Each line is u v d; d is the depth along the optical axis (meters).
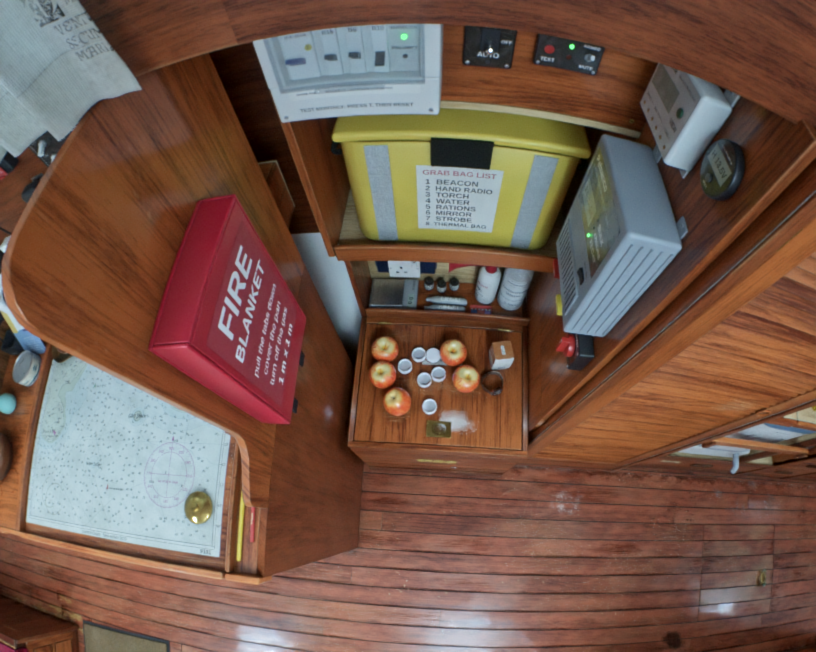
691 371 0.567
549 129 0.489
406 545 1.554
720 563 1.538
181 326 0.316
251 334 0.441
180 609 1.512
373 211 0.678
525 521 1.566
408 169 0.567
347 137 0.492
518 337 1.179
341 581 1.535
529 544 1.554
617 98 0.347
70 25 0.076
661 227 0.354
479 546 1.553
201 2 0.116
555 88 0.353
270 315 0.487
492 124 0.488
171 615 1.508
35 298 0.175
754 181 0.222
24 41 0.067
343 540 1.280
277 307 0.506
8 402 0.655
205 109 0.292
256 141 0.704
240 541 0.641
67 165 0.162
